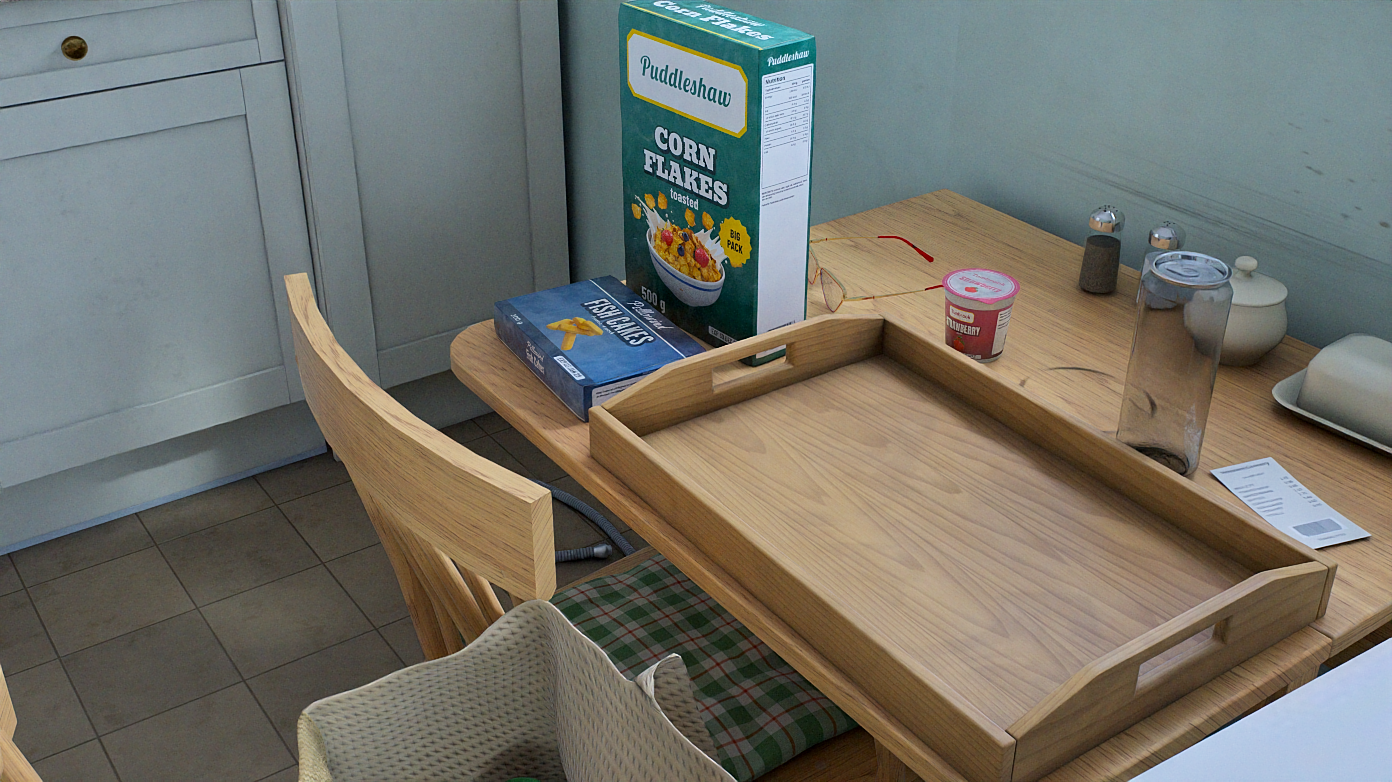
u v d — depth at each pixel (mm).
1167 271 1073
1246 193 1407
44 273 2104
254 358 2355
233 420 2442
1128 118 1499
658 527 1076
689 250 1308
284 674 2047
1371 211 1304
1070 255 1512
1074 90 1547
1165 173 1479
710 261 1288
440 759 956
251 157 2215
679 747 848
